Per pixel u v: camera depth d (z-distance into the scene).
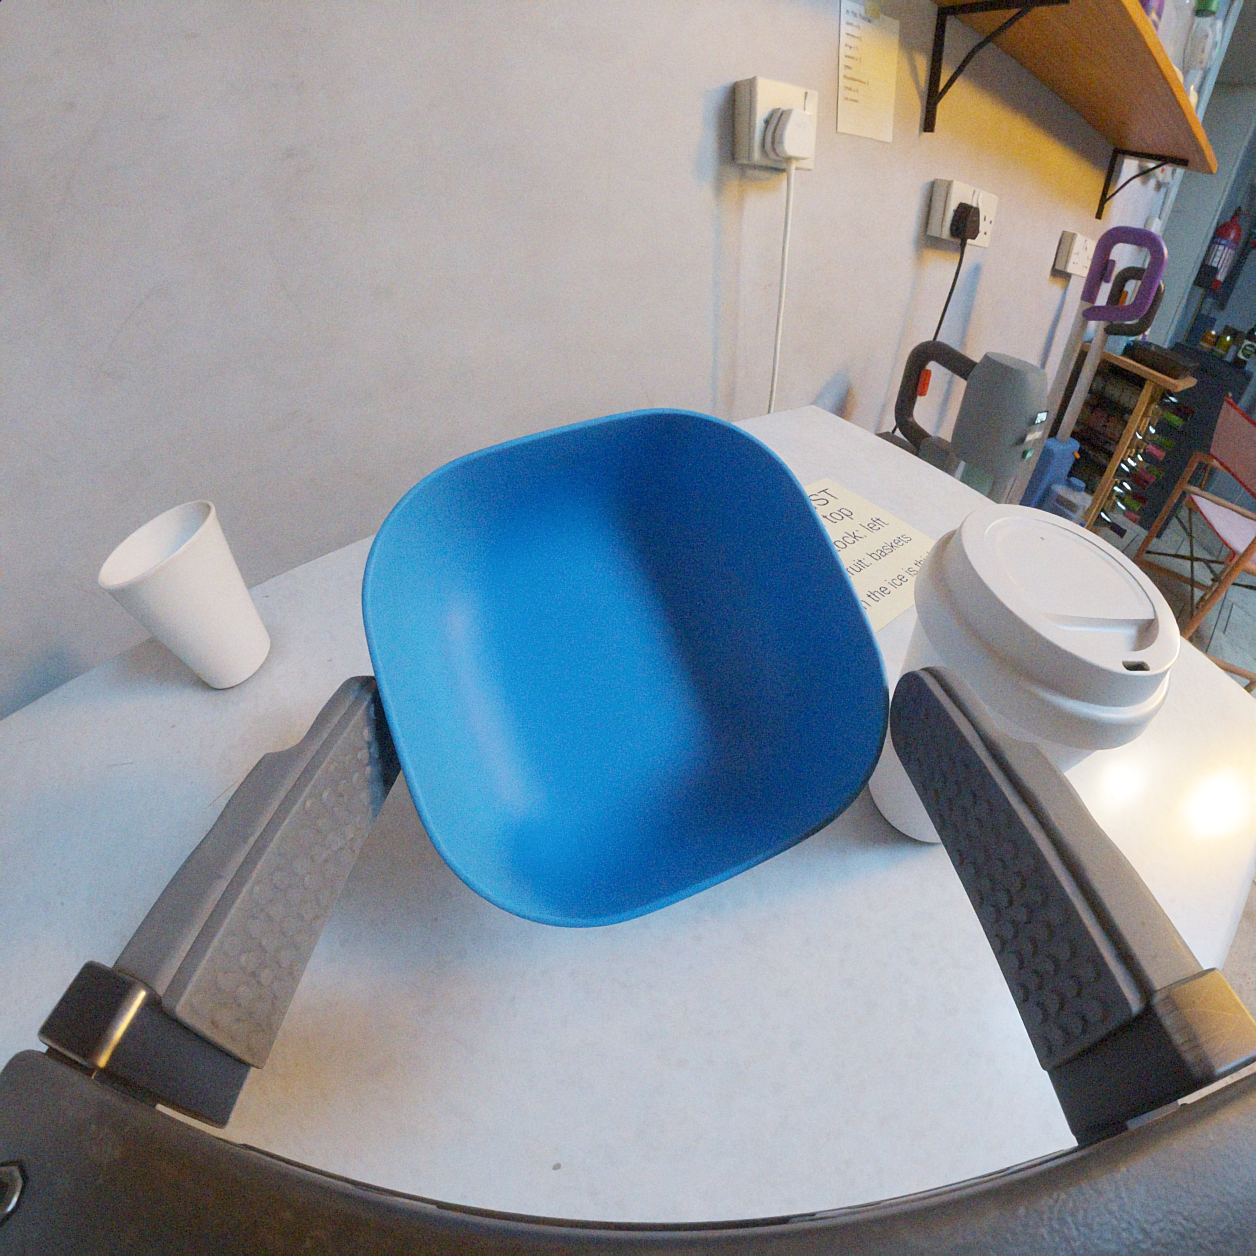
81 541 0.290
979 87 0.384
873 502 0.378
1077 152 0.521
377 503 0.441
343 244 0.283
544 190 0.327
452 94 0.241
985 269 0.626
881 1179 0.107
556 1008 0.157
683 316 0.472
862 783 0.095
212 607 0.228
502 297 0.377
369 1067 0.138
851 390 0.668
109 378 0.241
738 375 0.557
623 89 0.286
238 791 0.066
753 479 0.120
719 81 0.306
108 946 0.152
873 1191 0.104
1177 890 0.153
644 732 0.132
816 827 0.091
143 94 0.144
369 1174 0.110
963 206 0.469
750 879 0.189
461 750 0.114
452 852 0.083
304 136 0.216
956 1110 0.118
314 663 0.278
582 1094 0.136
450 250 0.328
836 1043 0.142
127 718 0.249
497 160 0.293
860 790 0.094
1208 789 0.184
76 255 0.179
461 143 0.272
